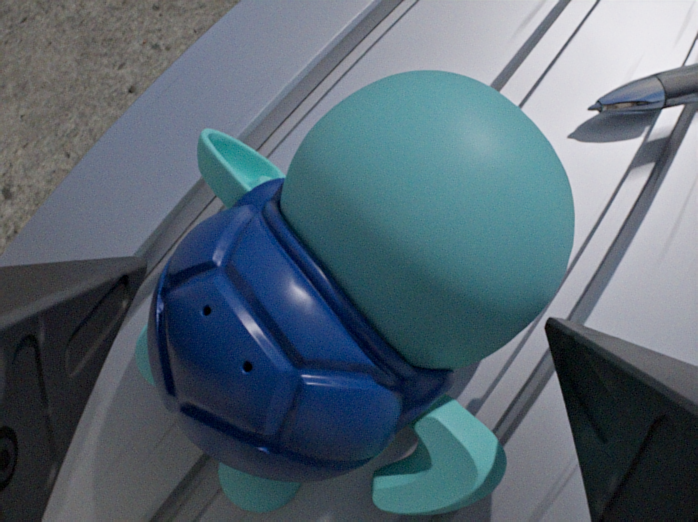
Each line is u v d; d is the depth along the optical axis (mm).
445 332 81
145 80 1125
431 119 75
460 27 148
